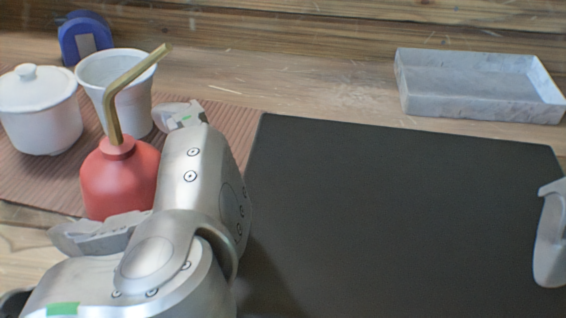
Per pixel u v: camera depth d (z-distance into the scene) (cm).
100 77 57.3
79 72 53.7
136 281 21.4
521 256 41.3
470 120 63.4
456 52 71.1
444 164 50.0
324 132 53.4
